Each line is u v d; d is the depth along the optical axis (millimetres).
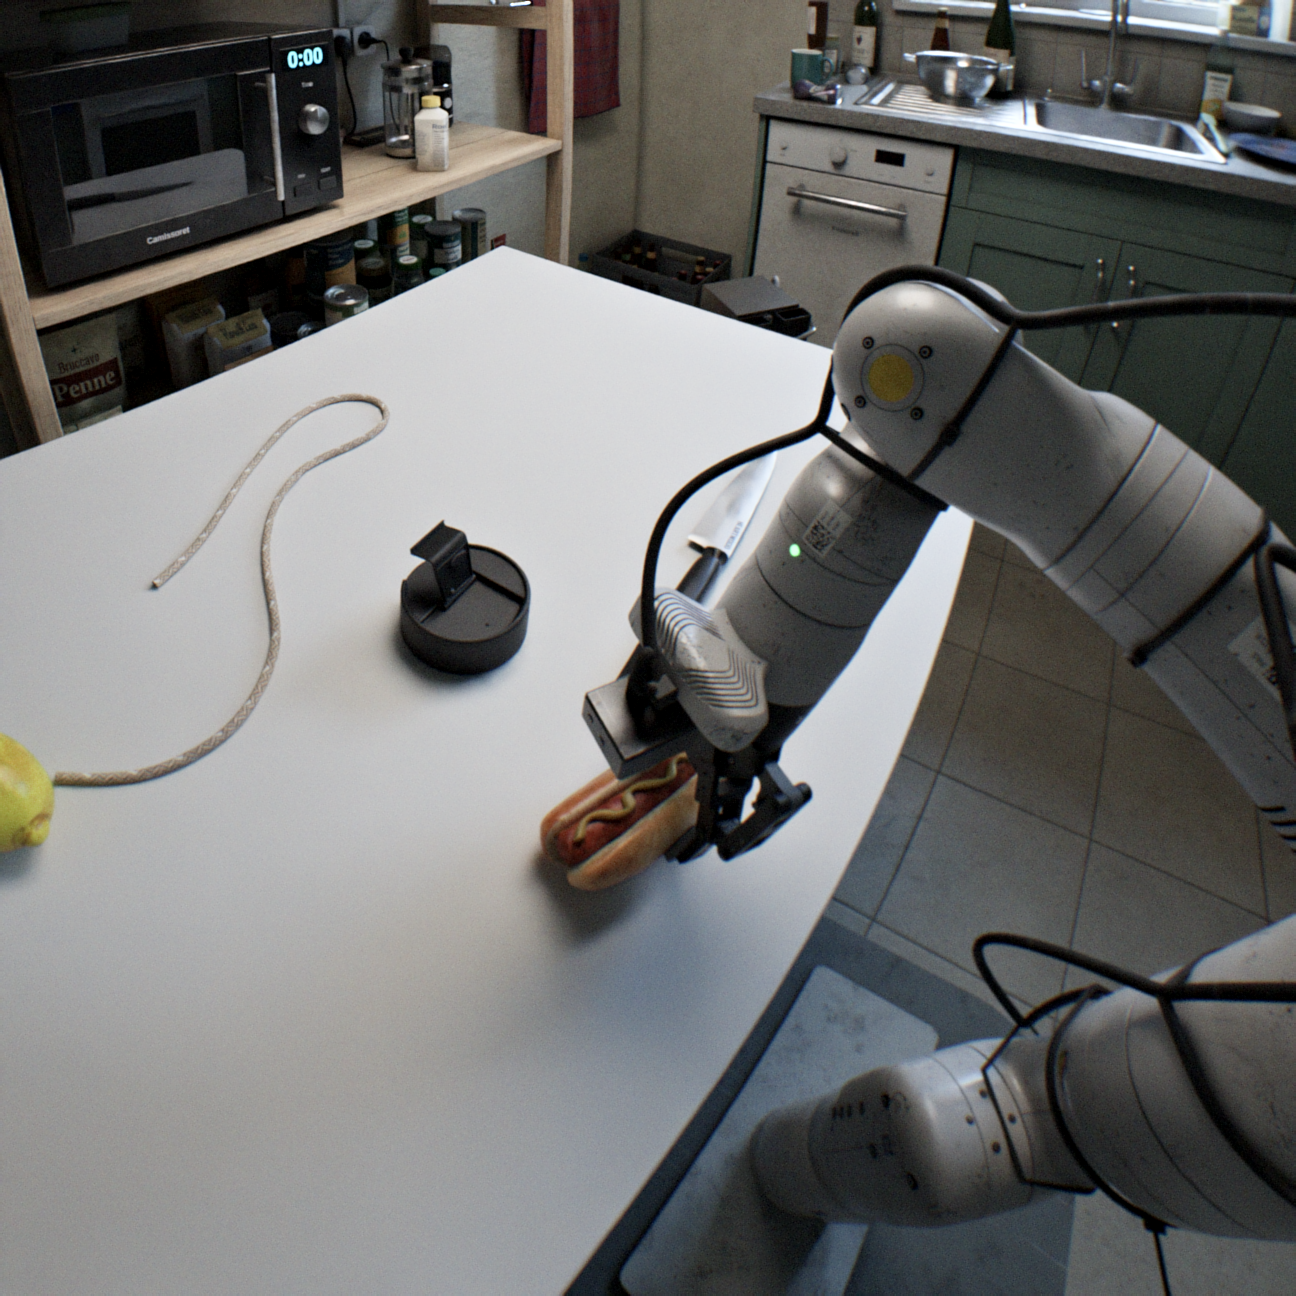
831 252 1413
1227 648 76
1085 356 941
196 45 902
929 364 192
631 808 265
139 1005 191
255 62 941
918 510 213
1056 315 160
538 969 206
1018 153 1024
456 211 1474
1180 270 769
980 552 1008
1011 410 167
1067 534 138
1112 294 893
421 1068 159
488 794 323
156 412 771
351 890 266
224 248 944
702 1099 117
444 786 332
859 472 237
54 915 237
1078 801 443
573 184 2190
